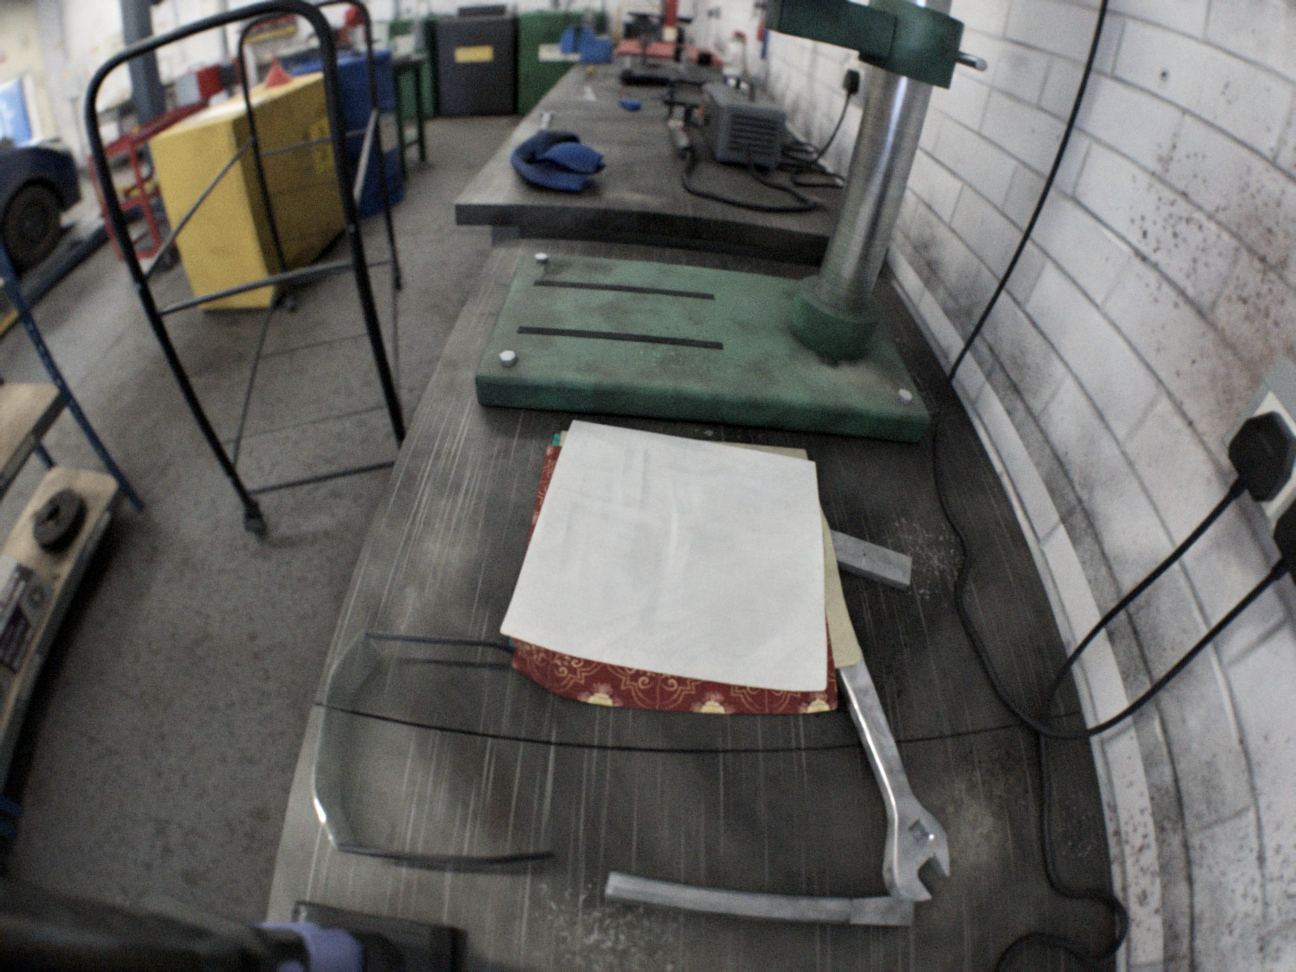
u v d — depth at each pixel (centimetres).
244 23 404.9
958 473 52.9
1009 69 46.8
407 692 35.3
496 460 50.4
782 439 54.5
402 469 49.0
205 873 76.3
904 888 24.8
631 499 47.7
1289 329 17.3
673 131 110.6
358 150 254.4
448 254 250.3
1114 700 33.0
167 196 166.5
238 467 154.6
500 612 40.3
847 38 34.9
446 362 59.7
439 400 55.5
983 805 30.0
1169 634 28.4
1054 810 28.6
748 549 44.9
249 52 359.6
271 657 115.3
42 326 214.5
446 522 45.4
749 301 64.5
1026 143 47.2
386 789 30.4
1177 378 29.9
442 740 33.3
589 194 85.4
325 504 148.1
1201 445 27.3
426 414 54.0
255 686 109.6
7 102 345.2
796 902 25.5
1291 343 17.3
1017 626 40.4
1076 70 35.2
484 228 271.3
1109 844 27.2
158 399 174.2
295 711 107.3
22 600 87.7
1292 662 15.1
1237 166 19.0
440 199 300.0
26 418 92.9
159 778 88.2
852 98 98.3
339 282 231.7
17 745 78.6
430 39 397.0
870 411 52.7
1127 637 33.4
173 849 77.6
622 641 38.9
